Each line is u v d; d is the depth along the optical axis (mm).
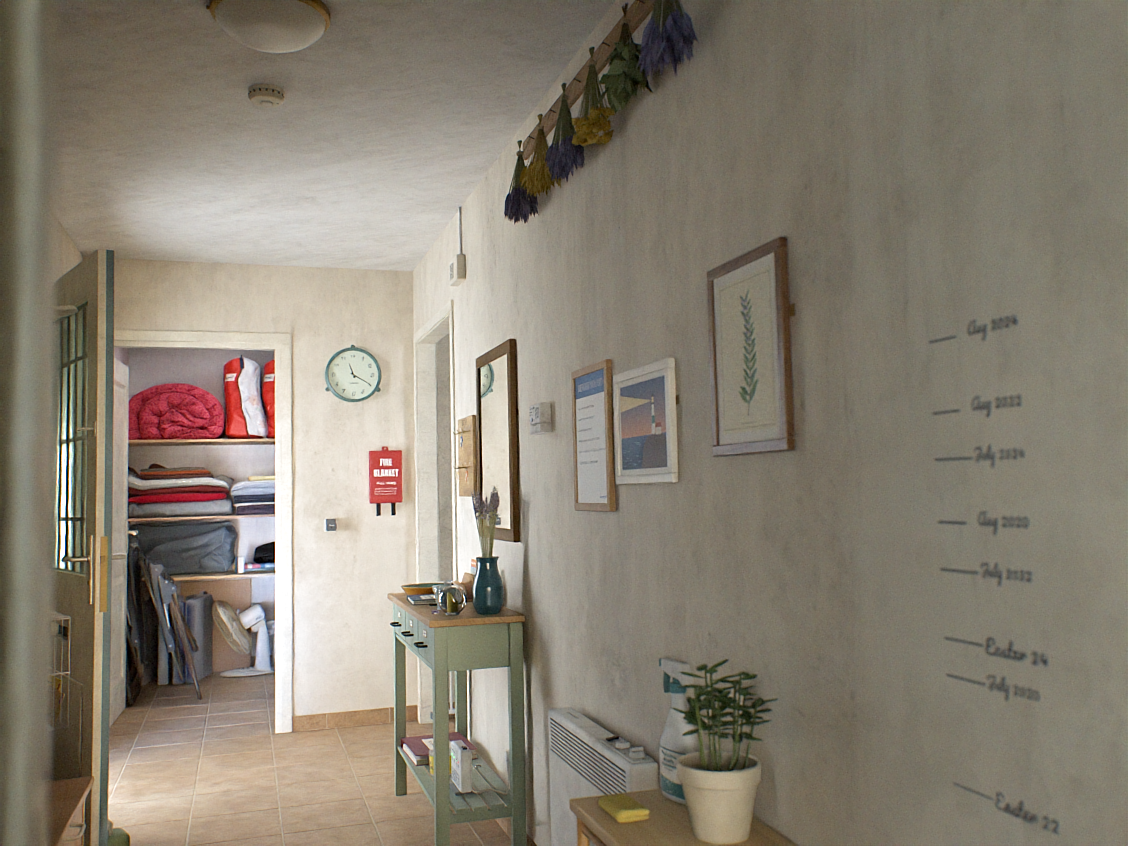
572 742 2713
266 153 3789
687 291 2239
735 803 1785
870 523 1590
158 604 6264
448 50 2943
